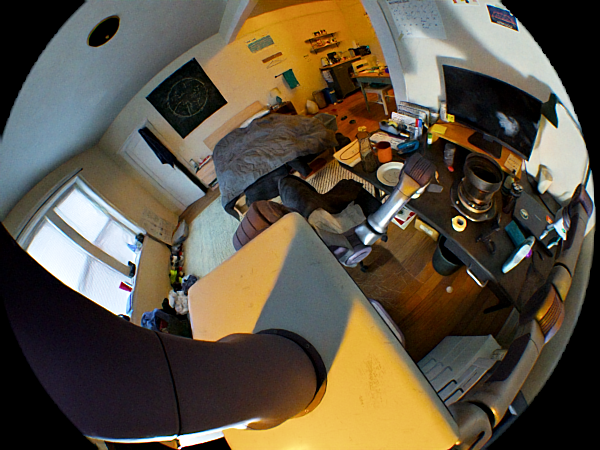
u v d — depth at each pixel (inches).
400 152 30.70
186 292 72.50
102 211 64.86
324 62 110.20
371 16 17.95
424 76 23.13
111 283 50.81
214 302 6.47
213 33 67.81
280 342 3.64
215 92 102.63
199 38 63.24
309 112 136.95
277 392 1.98
